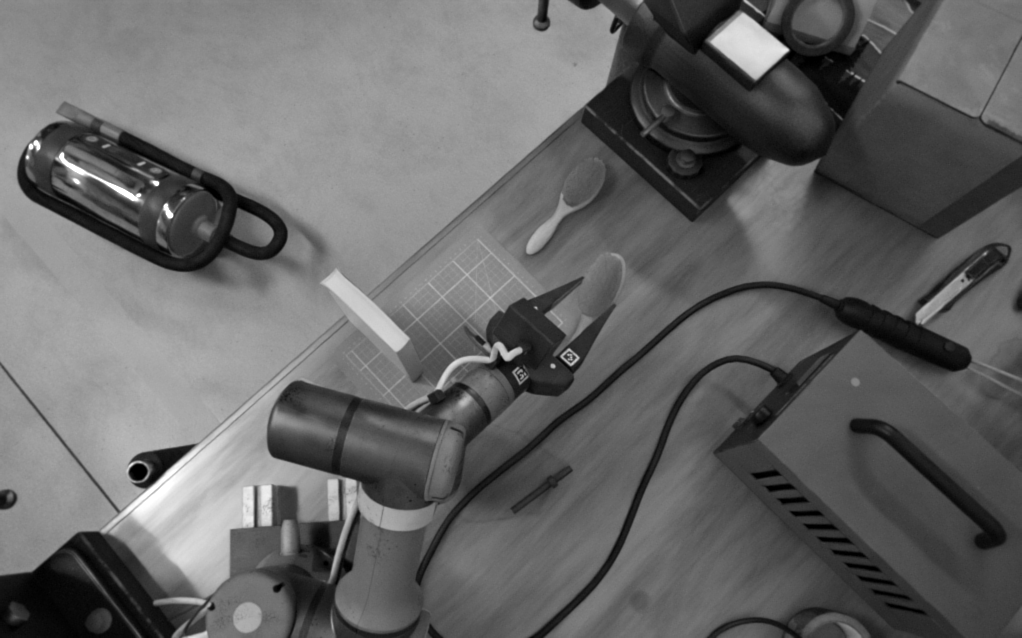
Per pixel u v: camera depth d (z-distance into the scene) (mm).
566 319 1059
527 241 1093
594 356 1048
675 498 997
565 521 988
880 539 802
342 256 2007
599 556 976
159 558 969
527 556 975
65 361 1922
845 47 1167
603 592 964
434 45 2186
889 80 943
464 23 2207
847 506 811
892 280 1083
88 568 900
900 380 849
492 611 957
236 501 990
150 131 2102
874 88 1018
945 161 959
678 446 1016
